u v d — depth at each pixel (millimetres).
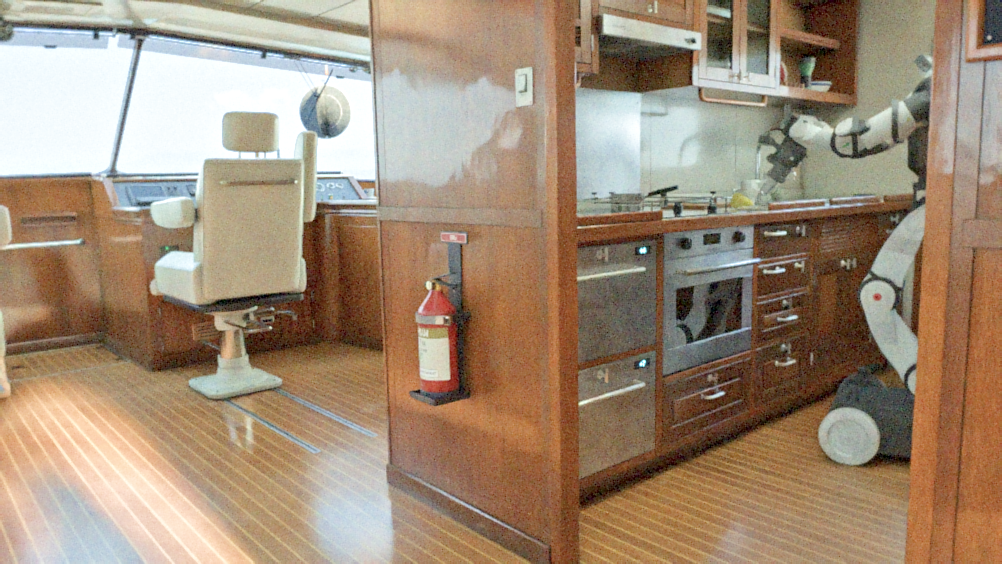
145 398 3654
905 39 3665
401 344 2407
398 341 2419
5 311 4660
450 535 2162
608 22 2516
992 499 1138
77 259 4905
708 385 2679
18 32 3766
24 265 4707
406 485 2461
